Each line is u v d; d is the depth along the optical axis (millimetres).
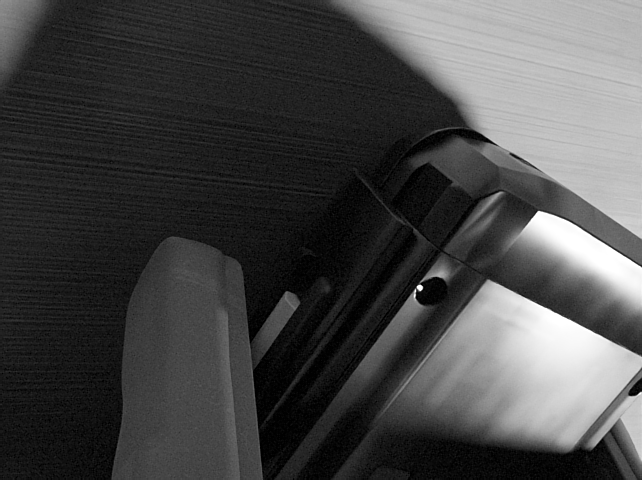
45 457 124
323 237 90
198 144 103
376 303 81
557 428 100
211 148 104
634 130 131
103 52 92
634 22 118
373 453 88
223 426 71
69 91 93
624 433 119
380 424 86
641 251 91
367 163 115
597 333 92
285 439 86
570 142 127
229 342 82
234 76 100
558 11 112
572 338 91
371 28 103
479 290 81
